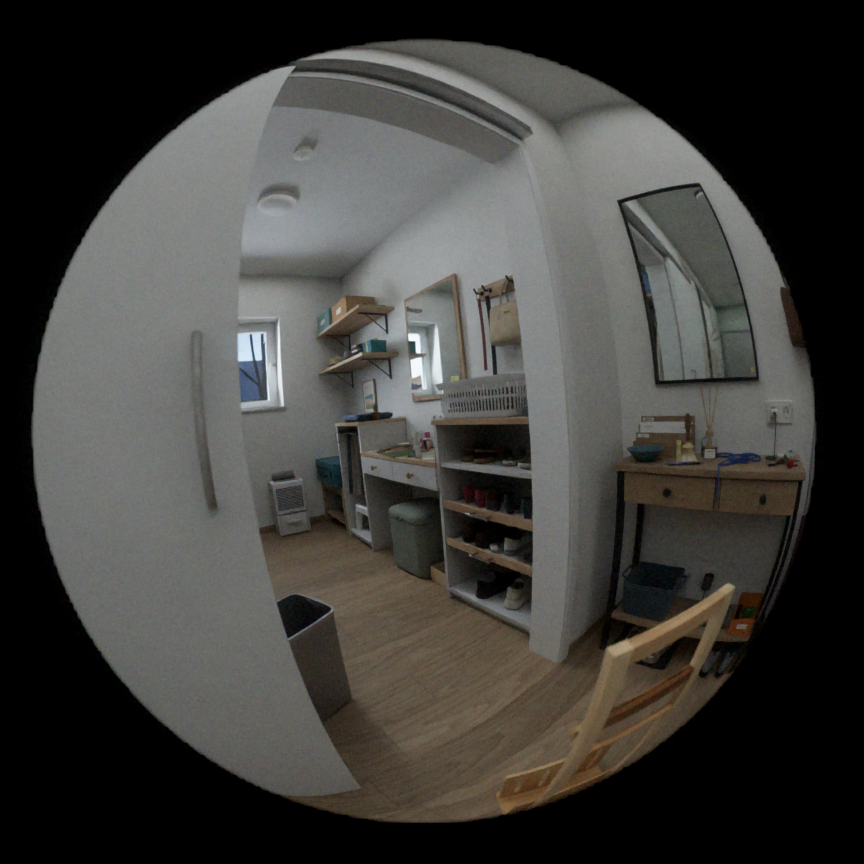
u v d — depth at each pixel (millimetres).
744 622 583
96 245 276
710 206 706
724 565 889
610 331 1241
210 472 403
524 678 1051
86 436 317
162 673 344
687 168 711
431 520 2006
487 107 787
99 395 331
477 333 1925
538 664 1118
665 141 716
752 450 809
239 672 436
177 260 389
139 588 355
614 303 1231
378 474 2250
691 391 1015
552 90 871
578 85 745
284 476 3077
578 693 893
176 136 301
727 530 896
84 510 307
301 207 1947
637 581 1158
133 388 367
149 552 375
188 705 356
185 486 417
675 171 780
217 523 443
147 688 305
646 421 1173
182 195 369
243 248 2329
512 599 1463
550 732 736
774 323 638
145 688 301
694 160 636
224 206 421
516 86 900
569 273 1069
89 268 280
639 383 1199
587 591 1173
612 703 257
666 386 1102
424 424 2458
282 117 1007
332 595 1853
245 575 463
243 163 423
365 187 1842
